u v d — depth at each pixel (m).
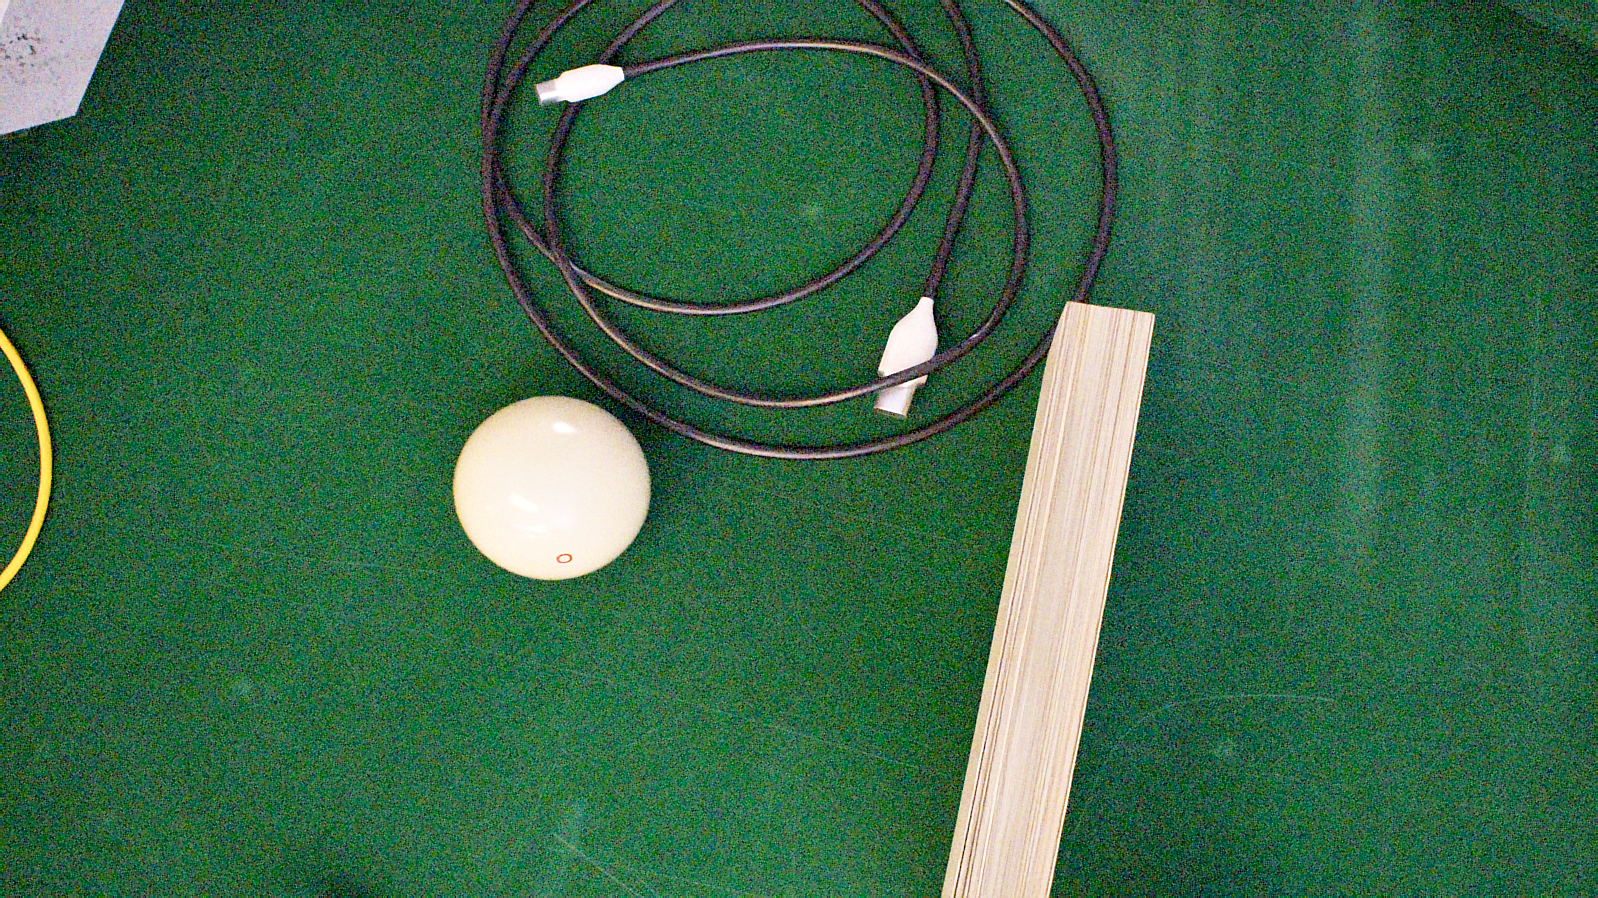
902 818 0.519
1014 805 0.416
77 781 0.521
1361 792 0.520
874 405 0.537
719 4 0.579
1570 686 0.527
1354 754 0.523
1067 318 0.443
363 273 0.558
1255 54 0.574
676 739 0.525
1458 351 0.551
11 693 0.527
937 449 0.544
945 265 0.549
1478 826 0.517
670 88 0.572
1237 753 0.523
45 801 0.520
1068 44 0.575
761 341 0.552
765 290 0.556
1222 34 0.576
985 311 0.554
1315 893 0.513
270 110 0.571
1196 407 0.547
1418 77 0.573
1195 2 0.579
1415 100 0.571
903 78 0.572
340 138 0.569
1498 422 0.546
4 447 0.545
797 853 0.517
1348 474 0.542
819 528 0.539
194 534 0.539
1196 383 0.549
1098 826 0.518
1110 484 0.433
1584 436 0.545
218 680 0.529
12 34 0.401
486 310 0.555
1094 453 0.435
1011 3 0.574
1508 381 0.549
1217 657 0.530
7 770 0.522
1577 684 0.527
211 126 0.570
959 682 0.528
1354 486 0.541
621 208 0.562
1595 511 0.539
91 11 0.419
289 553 0.537
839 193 0.563
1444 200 0.563
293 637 0.532
